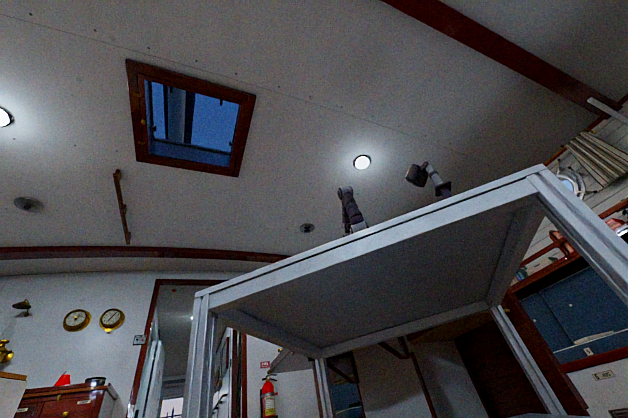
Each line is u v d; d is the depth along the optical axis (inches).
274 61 63.39
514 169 96.77
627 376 54.71
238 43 59.36
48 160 70.05
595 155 79.87
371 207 107.59
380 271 28.08
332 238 120.69
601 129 82.13
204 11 54.07
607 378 57.25
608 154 77.76
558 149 90.90
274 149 81.85
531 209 21.09
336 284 28.57
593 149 79.08
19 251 88.26
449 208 21.01
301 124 76.91
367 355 66.20
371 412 62.47
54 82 57.63
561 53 69.38
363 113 76.95
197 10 53.74
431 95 75.11
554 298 85.61
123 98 63.10
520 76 73.10
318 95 71.26
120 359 94.36
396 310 38.99
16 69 54.43
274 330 34.29
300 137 80.07
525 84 74.79
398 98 74.78
